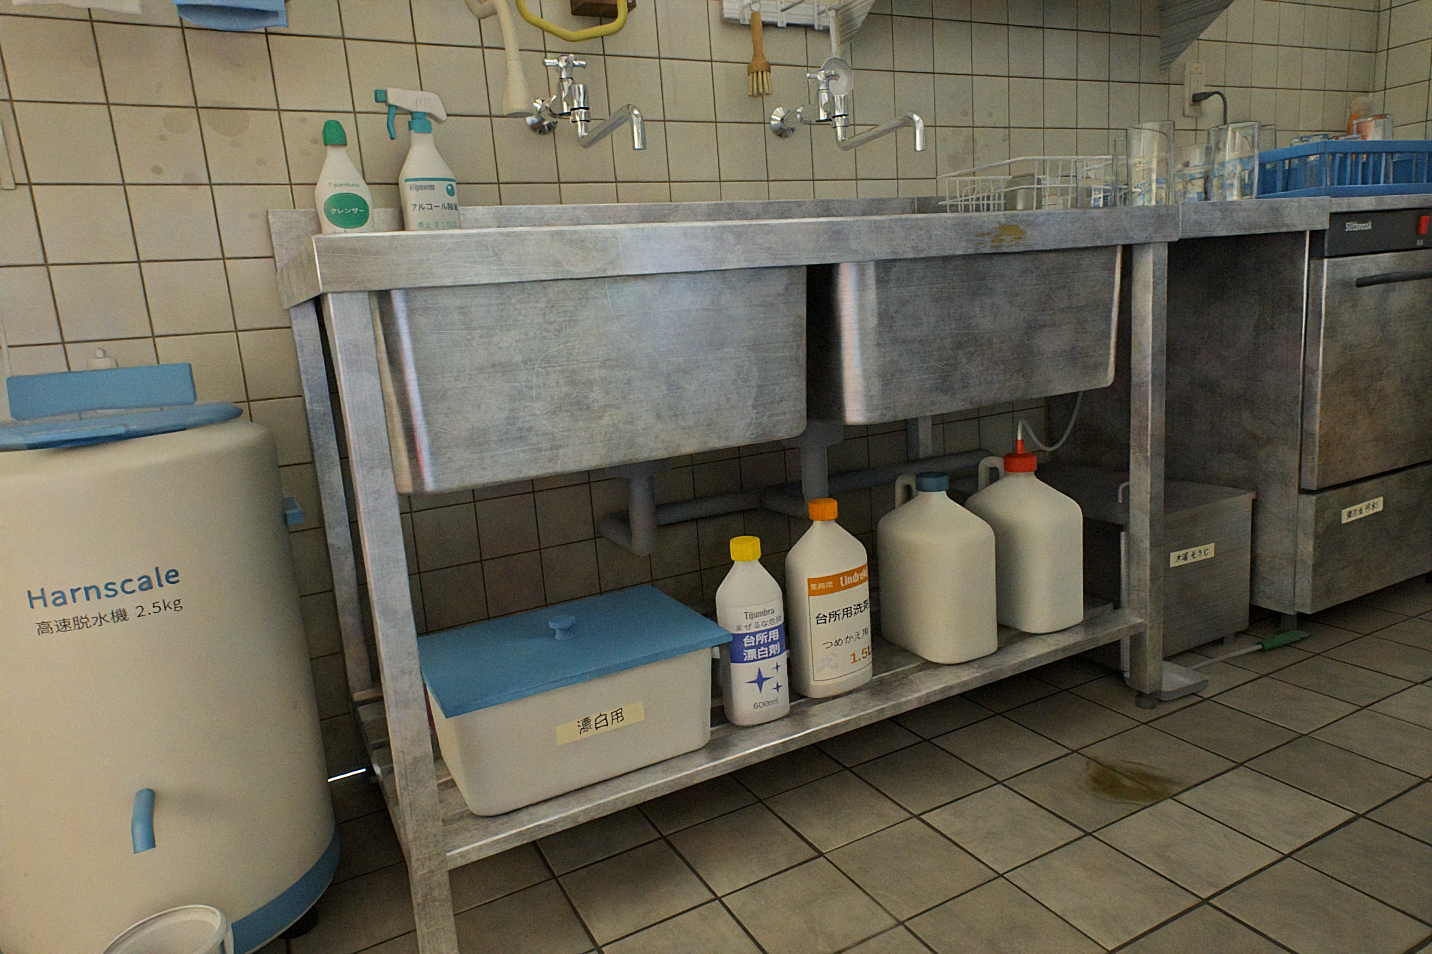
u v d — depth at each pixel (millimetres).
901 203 1848
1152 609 1472
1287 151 1634
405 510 1482
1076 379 1377
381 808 1384
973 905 1068
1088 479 1905
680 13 1599
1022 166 2009
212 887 983
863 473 1796
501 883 1176
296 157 1349
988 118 1948
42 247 1227
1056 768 1348
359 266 849
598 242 953
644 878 1164
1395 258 1654
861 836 1218
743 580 1188
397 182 1417
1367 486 1705
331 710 1467
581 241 945
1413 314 1704
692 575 1747
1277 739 1389
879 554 1454
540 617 1243
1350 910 1022
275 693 1038
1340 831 1161
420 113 1347
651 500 1383
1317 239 1566
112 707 915
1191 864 1114
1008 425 2086
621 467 1339
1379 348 1667
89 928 942
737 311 1086
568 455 1015
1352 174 1646
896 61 1821
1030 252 1291
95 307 1259
